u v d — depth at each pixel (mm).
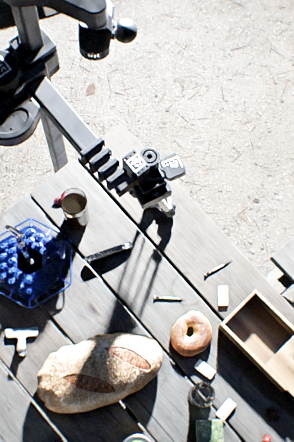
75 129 1687
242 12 3040
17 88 1690
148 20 3024
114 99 2926
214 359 1913
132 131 2891
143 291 1958
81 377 1805
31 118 1695
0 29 3003
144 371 1826
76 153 2860
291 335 1927
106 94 2932
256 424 1870
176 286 1963
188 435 1860
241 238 2780
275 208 2810
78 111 2910
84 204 1907
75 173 2045
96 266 1975
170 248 1991
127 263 1978
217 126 2902
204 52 2988
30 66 1695
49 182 2037
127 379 1814
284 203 2820
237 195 2826
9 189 2819
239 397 1887
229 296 1958
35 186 2820
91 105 2918
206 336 1900
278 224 2797
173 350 1917
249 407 1881
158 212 2018
